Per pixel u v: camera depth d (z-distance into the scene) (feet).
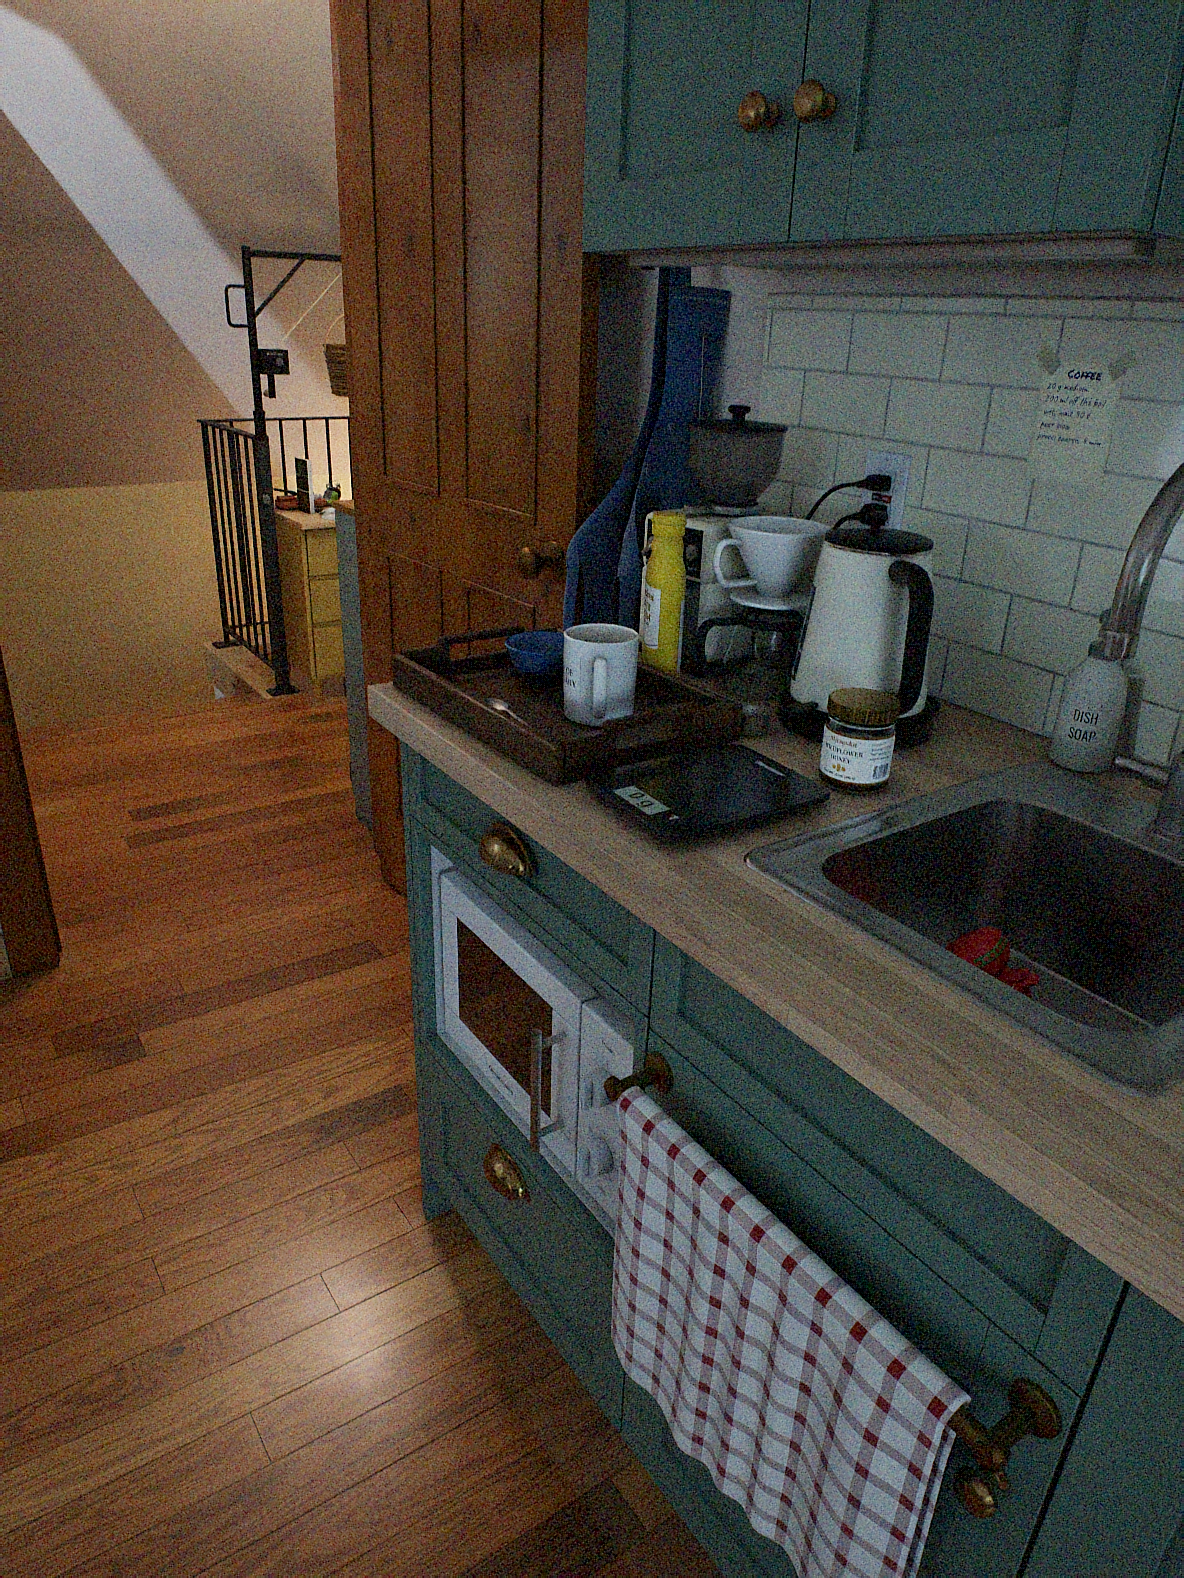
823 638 3.777
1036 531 3.849
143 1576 3.825
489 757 3.591
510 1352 4.773
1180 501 2.454
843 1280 2.491
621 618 5.110
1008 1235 2.240
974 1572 2.507
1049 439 3.726
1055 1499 2.242
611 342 5.731
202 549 16.996
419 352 6.418
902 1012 2.328
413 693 4.084
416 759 4.305
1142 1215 1.800
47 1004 7.012
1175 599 3.479
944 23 2.671
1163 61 2.243
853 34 2.871
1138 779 3.240
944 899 3.442
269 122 10.786
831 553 3.713
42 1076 6.352
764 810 3.140
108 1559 3.872
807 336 4.548
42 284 11.747
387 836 8.474
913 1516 2.358
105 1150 5.816
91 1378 4.552
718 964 2.646
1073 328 3.569
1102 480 3.598
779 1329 2.620
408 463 6.835
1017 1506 2.342
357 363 7.085
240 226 11.979
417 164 5.975
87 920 7.995
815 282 4.489
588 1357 4.144
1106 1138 1.976
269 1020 6.962
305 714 12.278
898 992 2.398
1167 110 2.285
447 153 5.718
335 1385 4.583
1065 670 3.870
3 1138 5.860
